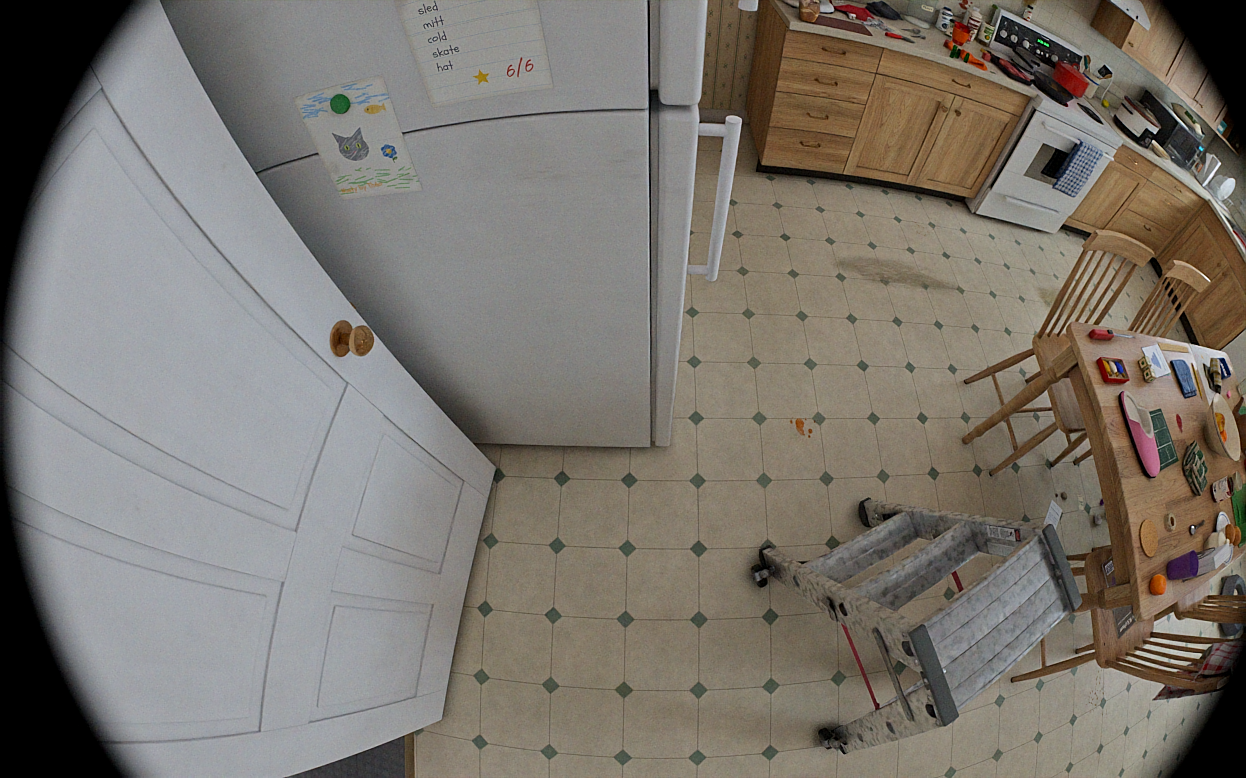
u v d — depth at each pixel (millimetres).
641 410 1291
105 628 225
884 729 784
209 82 342
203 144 331
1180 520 670
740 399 1679
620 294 836
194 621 378
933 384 1704
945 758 1058
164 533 348
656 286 833
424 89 449
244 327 482
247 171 418
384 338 960
